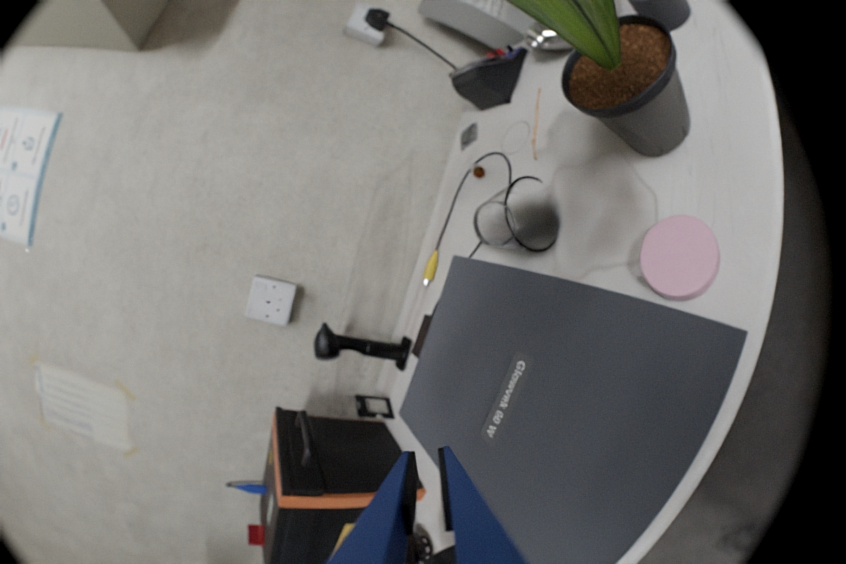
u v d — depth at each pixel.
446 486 0.063
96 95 0.339
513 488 0.267
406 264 0.668
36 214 0.342
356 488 0.379
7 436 0.354
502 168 0.439
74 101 0.319
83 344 0.442
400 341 0.628
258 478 0.664
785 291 0.298
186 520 0.613
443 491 0.061
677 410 0.148
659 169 0.201
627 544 0.138
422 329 0.524
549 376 0.274
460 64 0.592
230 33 0.410
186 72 0.405
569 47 0.301
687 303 0.169
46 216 0.355
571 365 0.254
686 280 0.159
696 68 0.142
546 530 0.211
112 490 0.513
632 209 0.231
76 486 0.464
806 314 0.236
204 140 0.460
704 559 0.275
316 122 0.527
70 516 0.458
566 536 0.190
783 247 0.305
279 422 0.470
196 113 0.439
